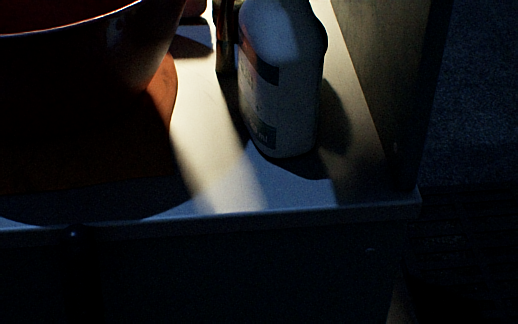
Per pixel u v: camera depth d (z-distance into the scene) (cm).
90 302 59.6
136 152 66.4
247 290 69.9
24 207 61.6
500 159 207.5
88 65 56.9
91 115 63.0
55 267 64.9
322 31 72.3
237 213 61.7
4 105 58.6
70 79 57.3
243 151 67.0
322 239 66.5
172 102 71.5
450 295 173.6
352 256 68.5
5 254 63.2
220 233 64.5
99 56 56.8
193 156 66.4
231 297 70.3
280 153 65.2
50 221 60.6
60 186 63.1
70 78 57.2
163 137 67.9
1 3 75.5
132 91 64.3
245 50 63.1
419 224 189.4
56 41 53.7
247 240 65.5
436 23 53.1
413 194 63.6
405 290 155.8
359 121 70.3
